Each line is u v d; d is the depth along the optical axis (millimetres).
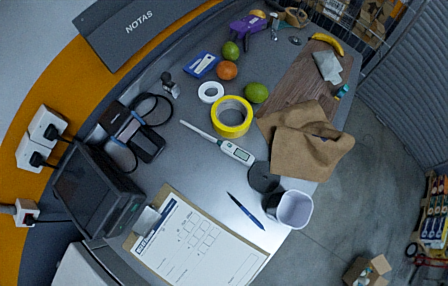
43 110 250
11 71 147
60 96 295
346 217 1200
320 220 1217
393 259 994
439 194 825
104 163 392
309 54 557
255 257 393
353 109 1458
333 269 1085
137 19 320
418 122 990
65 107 324
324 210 1235
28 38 144
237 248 402
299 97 506
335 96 493
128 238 418
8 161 216
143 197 419
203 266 393
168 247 409
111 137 300
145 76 490
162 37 457
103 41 290
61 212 468
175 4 370
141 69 479
